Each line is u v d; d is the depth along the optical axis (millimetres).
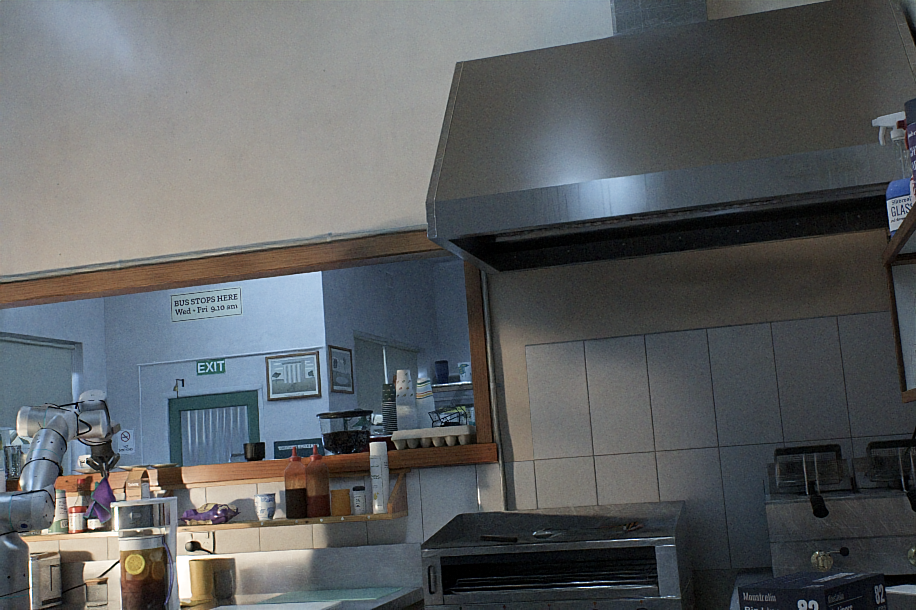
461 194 3419
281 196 4443
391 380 13159
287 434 10980
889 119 2725
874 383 3792
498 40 4278
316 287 11069
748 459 3870
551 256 4127
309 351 11015
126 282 4561
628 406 3996
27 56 4823
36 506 3359
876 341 3805
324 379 10942
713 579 3864
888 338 3796
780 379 3871
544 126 3577
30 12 4843
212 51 4594
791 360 3869
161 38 4662
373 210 4336
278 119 4483
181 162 4576
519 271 4152
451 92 3870
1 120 4822
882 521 3311
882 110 3208
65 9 4799
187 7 4646
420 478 4165
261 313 11192
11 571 3337
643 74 3655
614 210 3279
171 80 4629
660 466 3945
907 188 2669
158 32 4669
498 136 3601
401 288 13560
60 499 4363
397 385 5176
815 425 3826
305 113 4455
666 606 3340
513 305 4151
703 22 3797
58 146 4735
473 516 4055
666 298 4009
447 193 3441
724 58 3605
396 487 4085
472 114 3736
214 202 4517
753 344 3907
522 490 4062
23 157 4774
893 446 3373
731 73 3533
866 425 3784
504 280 4170
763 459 3858
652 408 3973
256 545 4304
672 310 3999
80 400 4144
